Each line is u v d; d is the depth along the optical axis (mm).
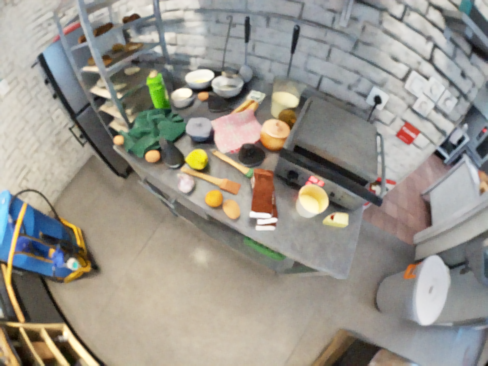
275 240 462
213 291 1098
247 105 703
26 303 370
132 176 1592
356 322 899
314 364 718
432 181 1666
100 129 1069
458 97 268
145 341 811
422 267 640
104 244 1204
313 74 648
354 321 908
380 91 510
